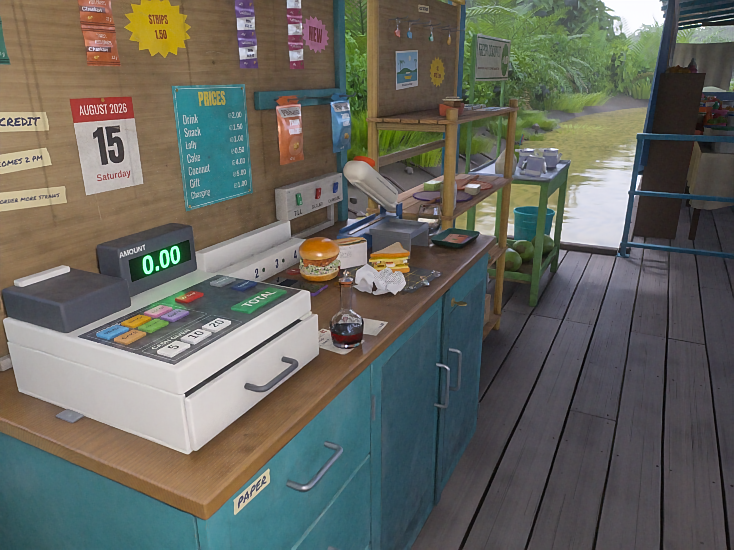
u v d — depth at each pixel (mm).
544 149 3816
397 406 1355
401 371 1344
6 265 1045
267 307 976
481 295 1928
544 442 2279
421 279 1500
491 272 3680
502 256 3128
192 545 791
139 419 845
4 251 1038
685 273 4203
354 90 11639
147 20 1240
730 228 5411
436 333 1543
